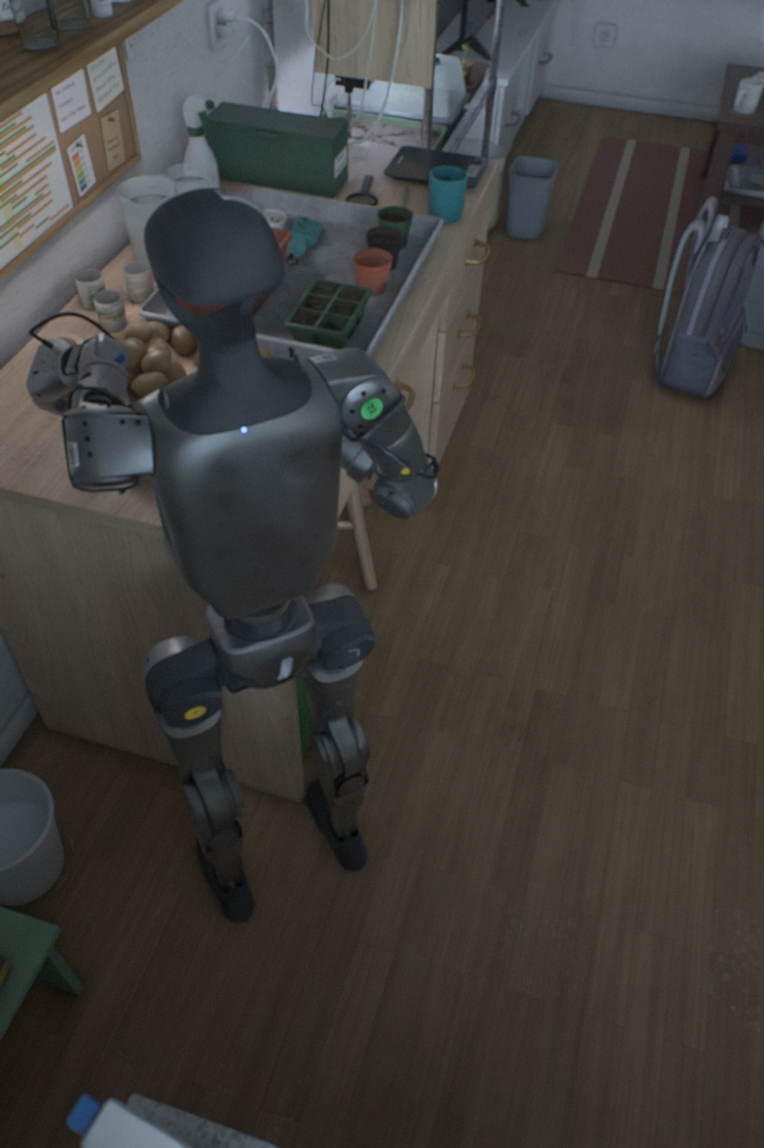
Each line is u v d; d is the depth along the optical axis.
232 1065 1.533
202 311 1.636
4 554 1.528
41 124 1.548
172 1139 0.479
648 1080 1.532
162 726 1.305
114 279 1.787
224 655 1.171
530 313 3.129
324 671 1.369
